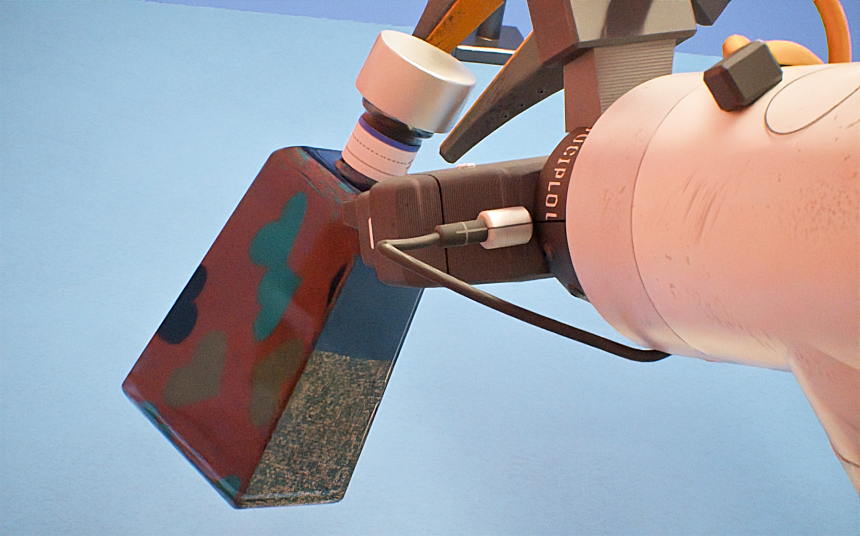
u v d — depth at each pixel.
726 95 0.520
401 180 0.625
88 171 1.276
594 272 0.571
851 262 0.466
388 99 0.762
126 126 1.350
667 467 1.062
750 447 1.095
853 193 0.466
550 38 0.609
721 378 1.162
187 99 1.409
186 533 0.937
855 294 0.469
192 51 1.494
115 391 1.041
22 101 1.360
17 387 1.029
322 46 1.548
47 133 1.319
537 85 0.767
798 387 1.167
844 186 0.469
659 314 0.553
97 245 1.186
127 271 1.163
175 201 1.257
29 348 1.066
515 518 0.994
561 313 1.204
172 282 1.159
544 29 0.611
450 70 0.772
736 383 1.159
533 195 0.618
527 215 0.613
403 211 0.620
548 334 1.176
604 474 1.045
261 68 1.485
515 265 0.618
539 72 0.763
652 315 0.557
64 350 1.070
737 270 0.508
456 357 1.133
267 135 1.375
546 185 0.612
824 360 0.499
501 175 0.616
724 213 0.509
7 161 1.270
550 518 0.999
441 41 0.804
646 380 1.145
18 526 0.921
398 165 0.779
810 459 1.094
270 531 0.950
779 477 1.071
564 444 1.066
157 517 0.945
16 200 1.223
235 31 1.547
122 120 1.358
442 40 0.804
